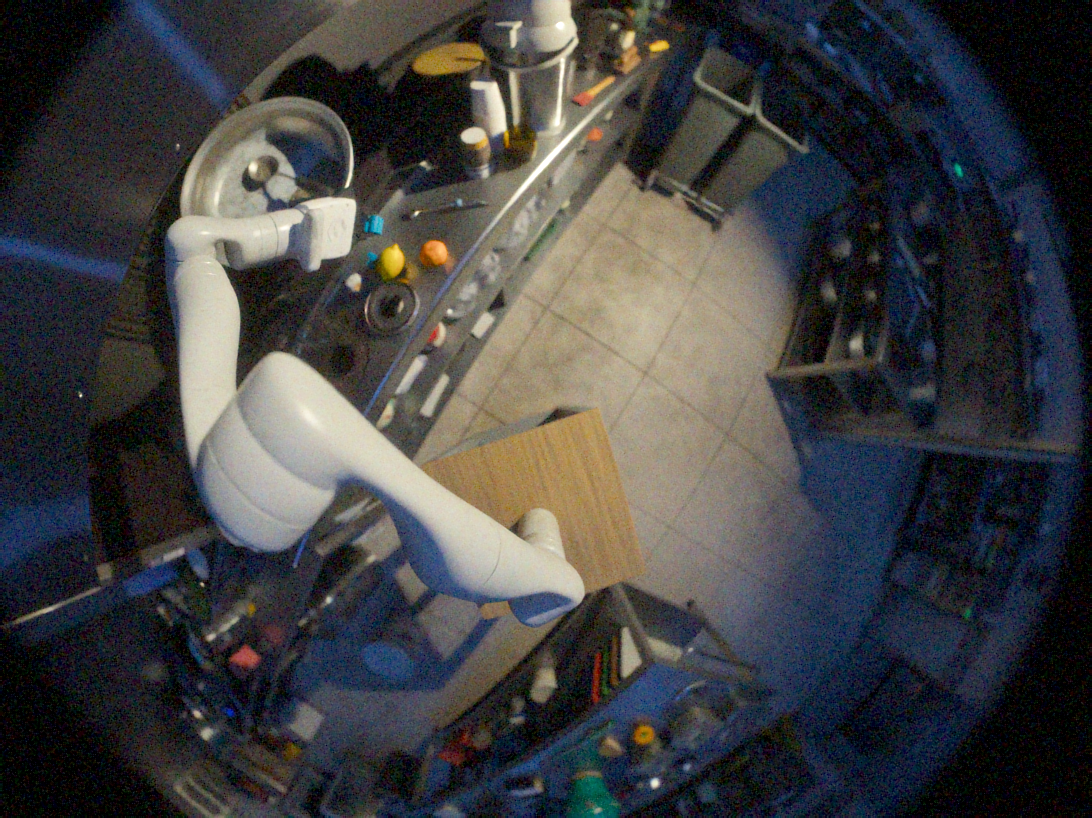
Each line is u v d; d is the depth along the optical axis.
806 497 1.570
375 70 0.548
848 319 1.088
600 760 0.711
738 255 1.602
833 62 0.722
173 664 0.689
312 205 0.358
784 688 1.531
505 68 0.438
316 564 0.787
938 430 0.621
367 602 1.619
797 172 1.596
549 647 1.376
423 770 1.144
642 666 0.746
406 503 0.196
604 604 1.375
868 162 1.312
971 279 0.447
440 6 0.483
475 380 1.623
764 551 1.572
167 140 0.118
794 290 1.590
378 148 0.572
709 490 1.589
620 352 1.610
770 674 1.543
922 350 0.674
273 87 0.368
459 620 1.607
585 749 0.714
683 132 1.062
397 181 0.646
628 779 0.704
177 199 0.330
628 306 1.612
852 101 0.997
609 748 0.684
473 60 0.562
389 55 0.545
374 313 0.671
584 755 0.713
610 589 1.296
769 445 1.583
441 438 1.622
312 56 0.376
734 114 0.807
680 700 0.711
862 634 1.508
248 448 0.125
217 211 0.420
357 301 0.672
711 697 0.708
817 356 1.431
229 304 0.200
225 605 0.690
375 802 1.061
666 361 1.604
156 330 0.467
